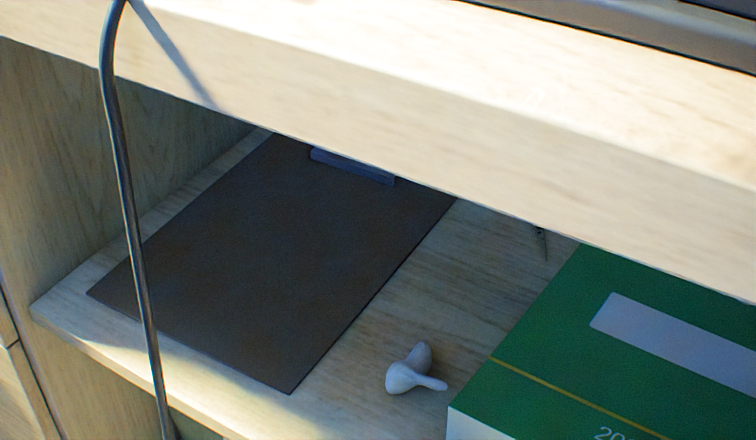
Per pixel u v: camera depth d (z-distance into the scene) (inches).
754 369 25.55
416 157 12.42
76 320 30.47
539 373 25.91
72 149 30.68
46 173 29.94
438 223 34.35
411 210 34.82
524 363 26.25
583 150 10.80
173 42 14.00
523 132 11.17
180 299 31.11
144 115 33.40
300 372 28.36
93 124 31.20
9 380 33.17
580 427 24.25
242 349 29.19
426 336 29.68
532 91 11.29
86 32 15.18
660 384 25.34
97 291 31.47
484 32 12.60
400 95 11.98
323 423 26.86
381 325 30.14
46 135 29.39
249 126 39.50
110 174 32.81
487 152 11.67
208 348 29.24
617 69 11.73
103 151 32.09
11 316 31.26
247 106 13.82
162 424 20.57
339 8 13.31
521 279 31.75
